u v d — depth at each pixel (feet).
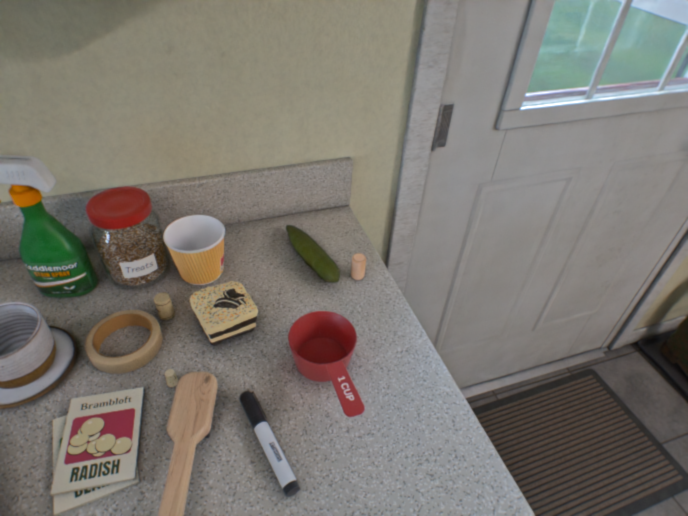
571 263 4.456
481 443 1.841
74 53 2.034
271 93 2.436
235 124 2.481
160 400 1.915
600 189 3.884
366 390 1.996
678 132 3.738
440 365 2.111
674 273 5.328
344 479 1.712
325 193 2.884
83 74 2.097
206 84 2.300
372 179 3.021
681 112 3.594
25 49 1.967
